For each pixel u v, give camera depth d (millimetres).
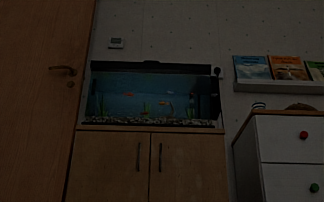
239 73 1963
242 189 1549
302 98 1956
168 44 2108
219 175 1309
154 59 2046
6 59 1779
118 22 2179
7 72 1737
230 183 1689
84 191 1256
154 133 1385
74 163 1307
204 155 1347
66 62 1757
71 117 1596
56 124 1580
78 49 1797
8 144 1537
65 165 1479
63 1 1977
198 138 1382
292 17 2269
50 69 1674
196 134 1391
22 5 1971
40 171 1469
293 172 1284
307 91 1942
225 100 1926
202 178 1300
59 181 1445
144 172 1302
